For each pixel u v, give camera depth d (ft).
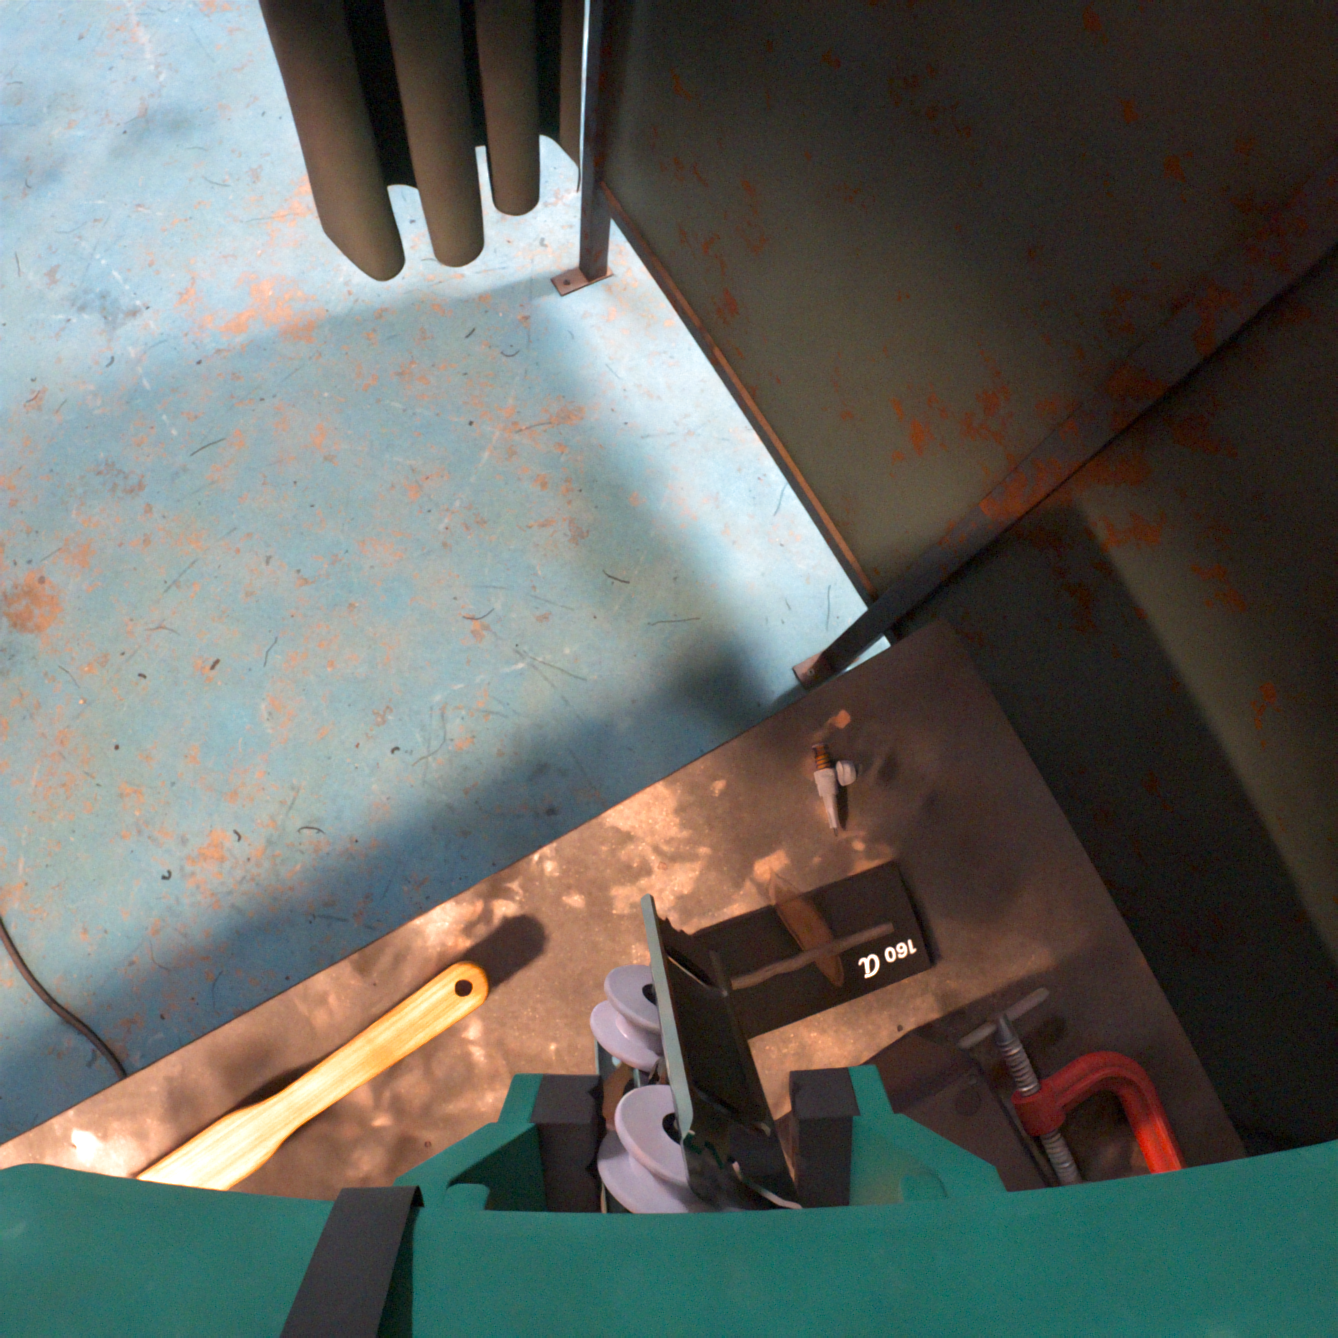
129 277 4.601
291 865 4.109
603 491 4.679
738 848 1.606
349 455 4.549
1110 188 1.780
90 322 4.518
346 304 4.722
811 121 2.558
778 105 2.650
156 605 4.265
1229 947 2.735
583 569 4.581
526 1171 0.430
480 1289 0.287
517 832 4.280
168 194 4.739
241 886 4.057
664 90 3.188
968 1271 0.288
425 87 2.736
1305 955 2.393
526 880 1.549
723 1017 0.554
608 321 4.889
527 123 3.319
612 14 3.166
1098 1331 0.252
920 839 1.651
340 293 4.732
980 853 1.660
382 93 3.260
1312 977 2.400
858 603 4.730
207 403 4.509
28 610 4.166
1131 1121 1.554
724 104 2.903
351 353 4.666
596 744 4.412
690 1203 0.433
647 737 4.450
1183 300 1.775
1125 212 1.781
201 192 4.766
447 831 4.238
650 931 0.576
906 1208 0.328
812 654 4.641
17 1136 1.332
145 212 4.697
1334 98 1.231
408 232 4.861
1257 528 1.908
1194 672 2.336
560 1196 0.446
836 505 3.790
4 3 4.927
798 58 2.432
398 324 4.734
